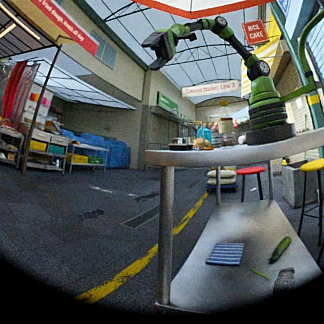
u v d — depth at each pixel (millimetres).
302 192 962
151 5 1425
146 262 415
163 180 332
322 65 1722
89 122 6563
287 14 2451
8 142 2134
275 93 484
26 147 1642
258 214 593
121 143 5014
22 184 1038
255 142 406
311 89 371
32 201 788
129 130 5769
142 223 1039
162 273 131
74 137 3509
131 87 5995
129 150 5156
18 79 2747
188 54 7681
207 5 1532
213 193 2132
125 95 6870
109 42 5373
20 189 893
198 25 644
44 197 1001
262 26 3348
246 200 1546
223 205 873
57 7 1717
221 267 193
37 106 2120
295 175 1140
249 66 616
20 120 2141
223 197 1853
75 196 1376
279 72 3477
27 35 3028
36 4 1431
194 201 1792
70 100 7321
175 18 5845
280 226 375
